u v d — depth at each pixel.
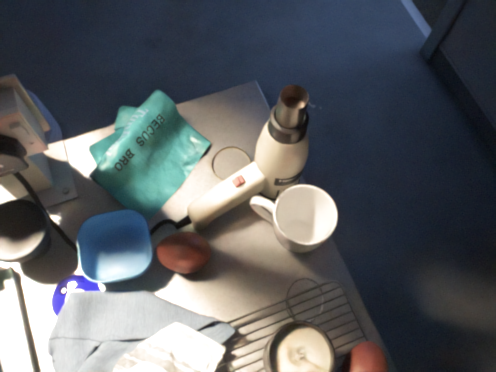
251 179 0.655
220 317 0.656
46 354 0.629
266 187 0.684
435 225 1.677
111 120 1.803
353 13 2.056
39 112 0.547
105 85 1.865
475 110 1.795
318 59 1.951
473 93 1.774
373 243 1.642
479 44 1.666
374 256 1.624
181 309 0.649
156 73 1.896
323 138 1.803
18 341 0.615
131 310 0.639
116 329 0.627
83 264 0.640
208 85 1.882
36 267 0.674
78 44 1.940
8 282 0.645
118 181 0.688
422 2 2.095
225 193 0.659
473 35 1.679
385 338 1.516
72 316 0.625
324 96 1.879
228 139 0.768
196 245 0.638
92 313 0.635
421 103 1.881
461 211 1.702
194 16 2.020
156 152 0.722
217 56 1.940
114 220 0.681
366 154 1.781
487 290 1.590
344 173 1.747
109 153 0.678
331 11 2.057
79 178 0.732
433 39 1.867
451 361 1.495
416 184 1.738
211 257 0.689
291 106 0.545
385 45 1.992
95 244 0.678
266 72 1.916
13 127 0.488
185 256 0.631
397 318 1.543
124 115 0.769
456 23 1.740
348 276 0.685
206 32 1.988
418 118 1.853
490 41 1.614
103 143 0.724
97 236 0.683
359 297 0.673
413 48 1.990
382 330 1.526
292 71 1.923
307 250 0.630
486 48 1.642
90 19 1.995
